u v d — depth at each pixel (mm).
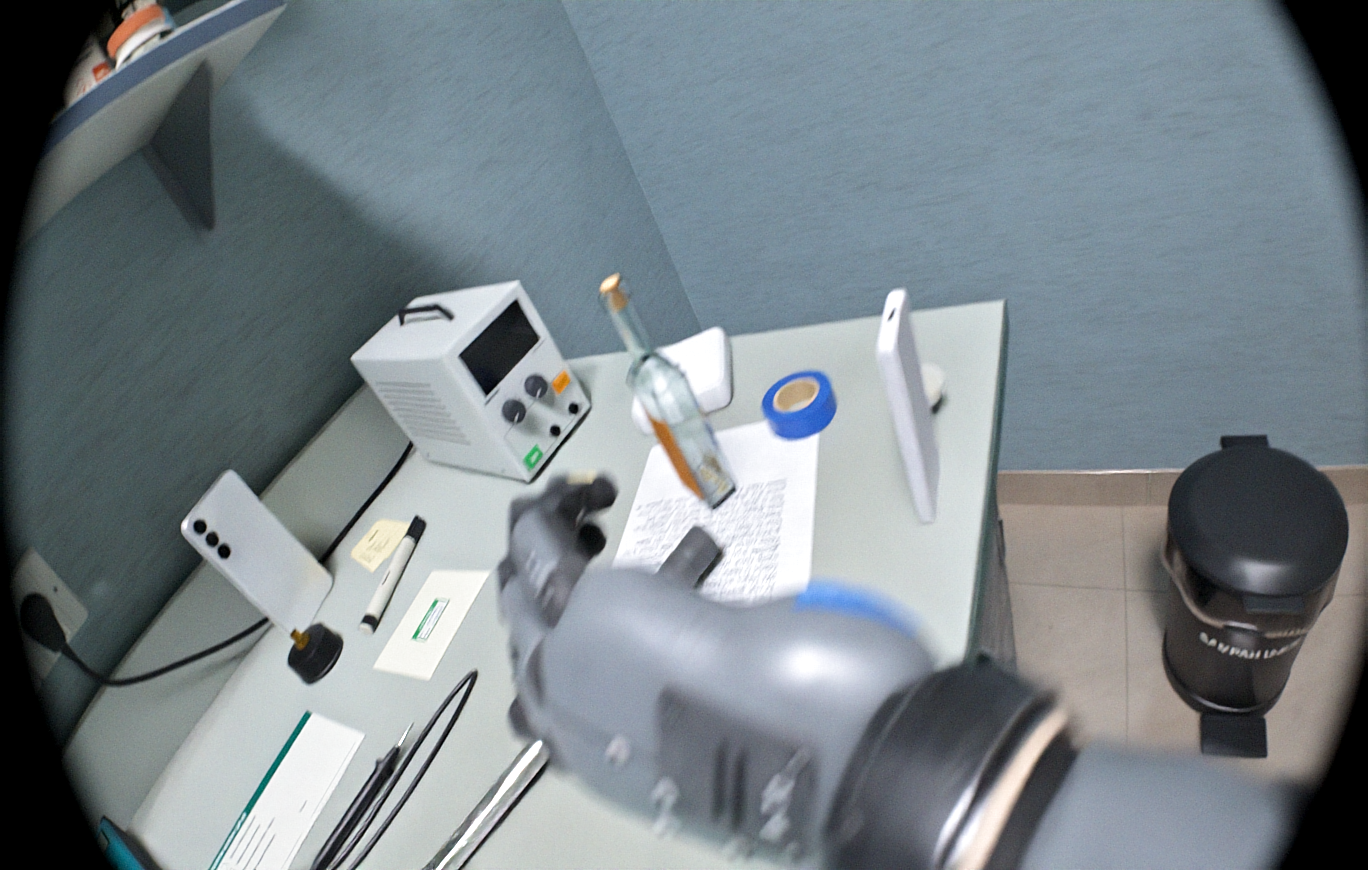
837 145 1096
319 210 754
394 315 844
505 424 603
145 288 588
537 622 185
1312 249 838
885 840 102
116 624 554
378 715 488
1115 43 815
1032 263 1079
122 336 569
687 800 145
